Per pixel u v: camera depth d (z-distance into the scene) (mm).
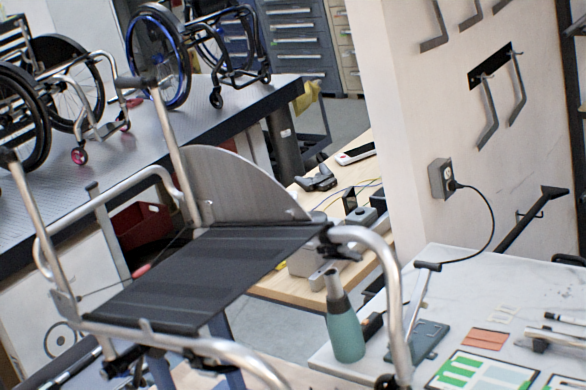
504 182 2715
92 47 6180
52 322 3405
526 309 1899
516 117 2737
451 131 2397
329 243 1508
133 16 4320
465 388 1683
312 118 6305
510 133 2713
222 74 4767
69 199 3509
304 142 5387
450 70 2357
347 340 1846
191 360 1283
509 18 2626
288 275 2409
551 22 2901
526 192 2867
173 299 1439
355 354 1867
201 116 4166
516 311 1900
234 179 1662
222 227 1731
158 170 1756
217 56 7236
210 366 1289
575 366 1664
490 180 2631
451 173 2329
